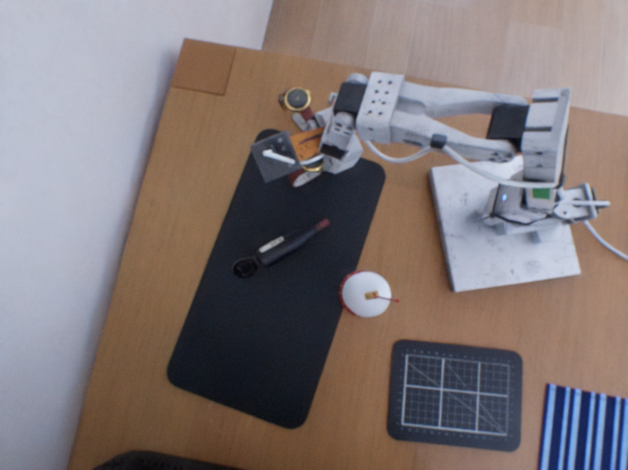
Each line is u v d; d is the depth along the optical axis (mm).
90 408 459
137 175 535
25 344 378
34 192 352
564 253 466
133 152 512
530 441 449
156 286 481
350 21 1385
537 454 446
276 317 471
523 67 1351
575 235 487
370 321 472
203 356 464
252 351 465
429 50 1364
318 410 456
